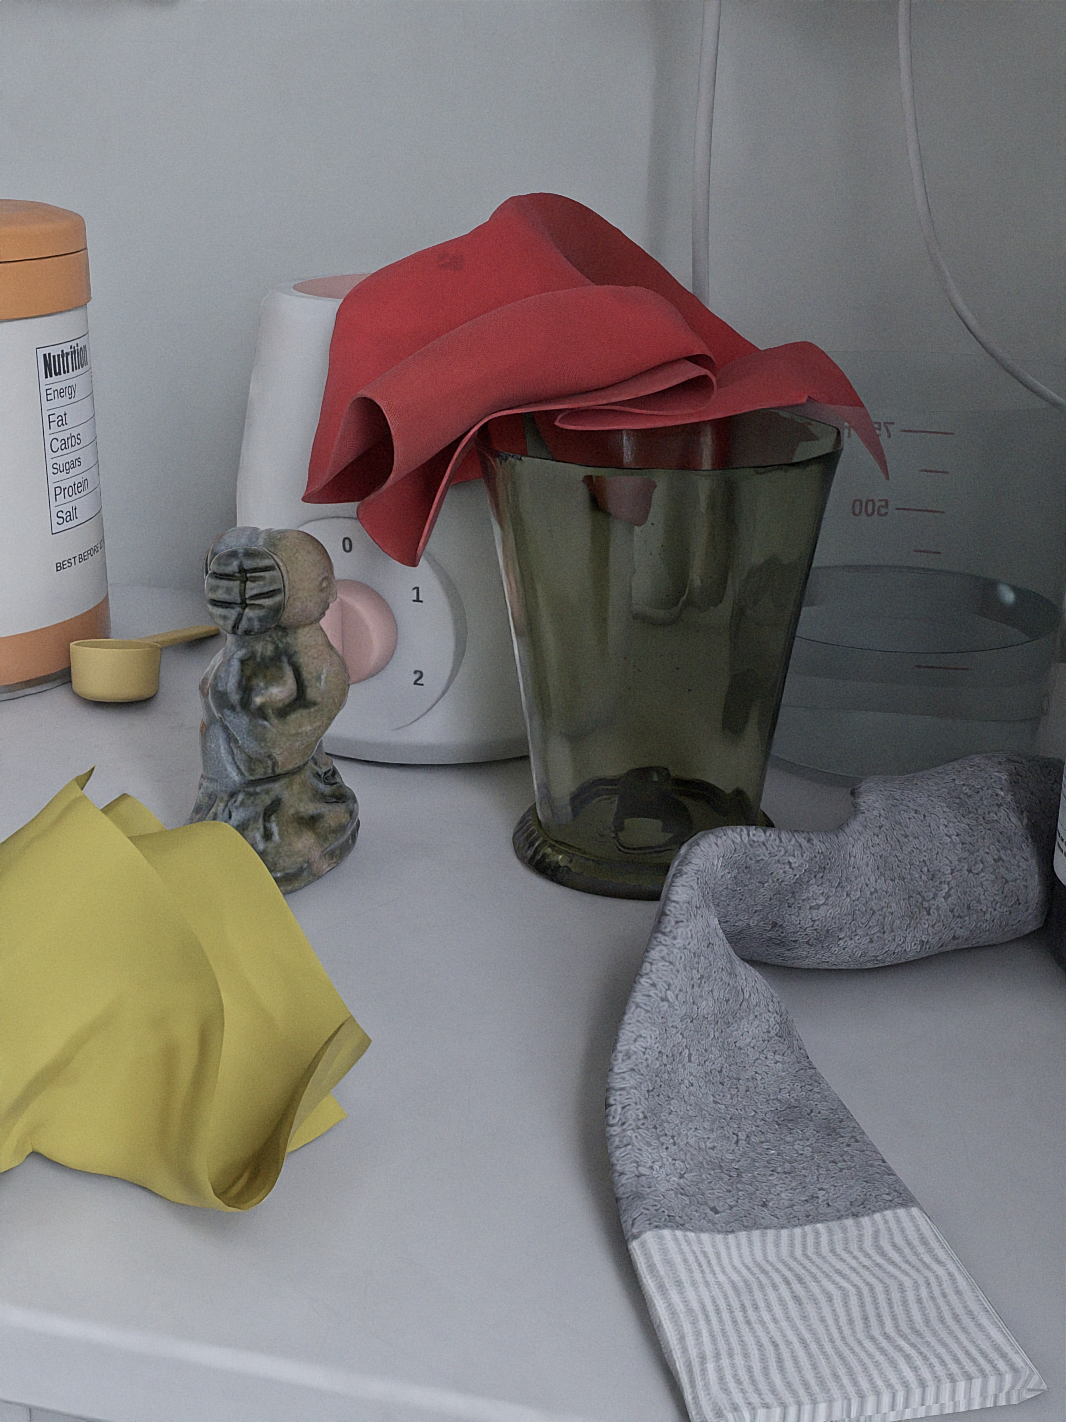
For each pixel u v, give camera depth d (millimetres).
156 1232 346
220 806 484
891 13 646
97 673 618
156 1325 320
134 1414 323
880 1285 319
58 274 616
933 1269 324
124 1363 319
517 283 538
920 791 456
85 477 651
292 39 708
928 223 615
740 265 689
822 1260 326
